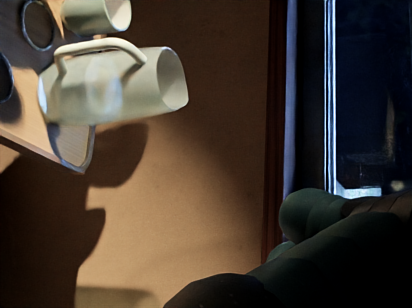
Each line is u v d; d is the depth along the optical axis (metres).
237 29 1.167
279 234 0.990
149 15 1.267
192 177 1.109
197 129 1.136
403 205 0.075
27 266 1.198
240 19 1.171
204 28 1.200
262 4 1.161
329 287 0.068
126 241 1.124
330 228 0.077
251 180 1.060
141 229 1.119
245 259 1.020
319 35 1.164
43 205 1.228
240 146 1.088
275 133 1.048
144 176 1.151
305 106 1.131
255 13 1.162
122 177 1.171
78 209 1.190
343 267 0.069
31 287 1.179
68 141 0.870
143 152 1.169
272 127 1.054
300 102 1.135
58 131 0.852
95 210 1.173
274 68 1.088
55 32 0.863
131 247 1.116
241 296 0.064
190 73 1.180
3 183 1.289
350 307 0.067
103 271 1.125
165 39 1.231
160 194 1.125
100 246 1.144
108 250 1.134
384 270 0.070
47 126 0.831
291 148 1.068
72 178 1.219
